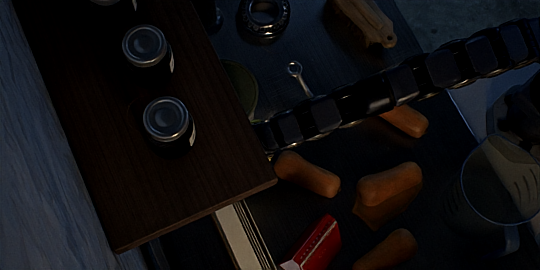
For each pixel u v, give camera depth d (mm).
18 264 359
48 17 896
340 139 1402
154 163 835
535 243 1342
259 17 1488
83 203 733
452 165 1390
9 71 617
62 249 500
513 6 2517
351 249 1330
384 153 1394
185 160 837
